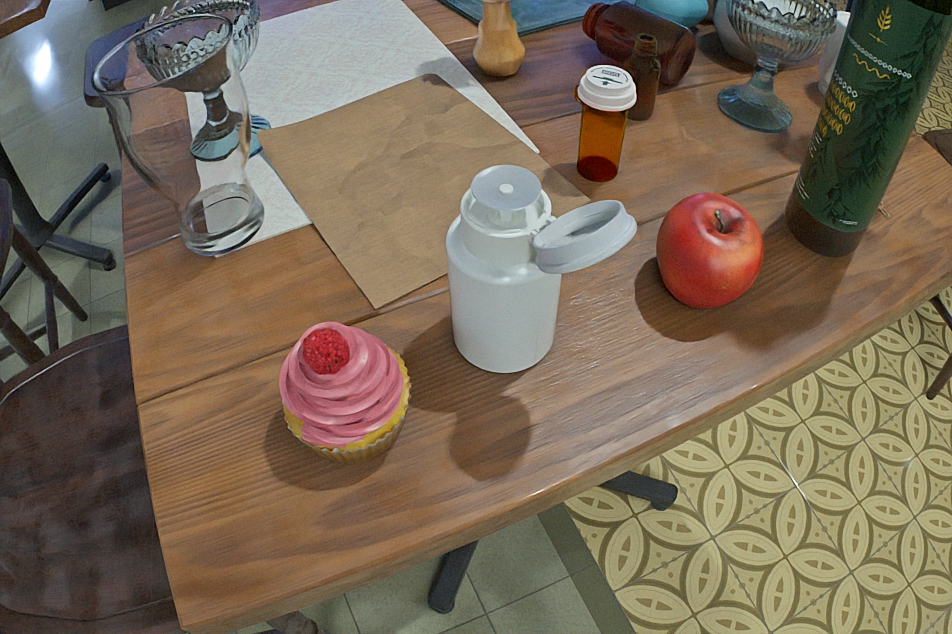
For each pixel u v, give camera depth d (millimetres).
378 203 428
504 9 484
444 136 471
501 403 336
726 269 329
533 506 314
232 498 305
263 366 353
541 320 319
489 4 481
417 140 469
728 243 330
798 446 1120
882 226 417
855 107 305
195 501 303
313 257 403
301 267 398
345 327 289
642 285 383
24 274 1449
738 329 362
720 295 340
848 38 291
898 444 1105
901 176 456
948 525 983
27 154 1810
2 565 551
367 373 289
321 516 300
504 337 320
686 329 363
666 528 1040
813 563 978
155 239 420
